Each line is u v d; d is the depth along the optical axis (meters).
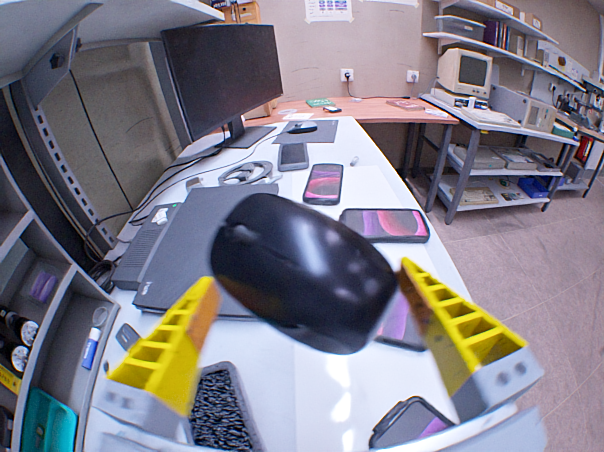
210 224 0.454
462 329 0.063
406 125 1.585
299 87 1.398
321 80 1.365
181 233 0.436
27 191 0.258
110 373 0.052
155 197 0.648
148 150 0.806
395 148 1.727
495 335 0.052
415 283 0.085
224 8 0.856
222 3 0.932
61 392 0.181
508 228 1.272
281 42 1.175
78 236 0.417
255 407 0.230
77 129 0.429
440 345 0.064
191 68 0.527
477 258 1.147
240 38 0.648
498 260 1.102
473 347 0.053
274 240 0.094
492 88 1.046
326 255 0.087
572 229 1.112
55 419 0.137
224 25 0.560
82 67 0.385
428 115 1.055
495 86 1.010
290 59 1.259
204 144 0.948
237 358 0.282
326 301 0.082
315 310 0.082
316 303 0.082
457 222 1.391
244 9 0.863
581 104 0.883
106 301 0.340
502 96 0.980
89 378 0.219
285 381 0.255
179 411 0.058
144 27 0.416
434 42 1.111
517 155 1.123
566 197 1.417
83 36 0.246
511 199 1.265
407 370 0.242
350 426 0.202
